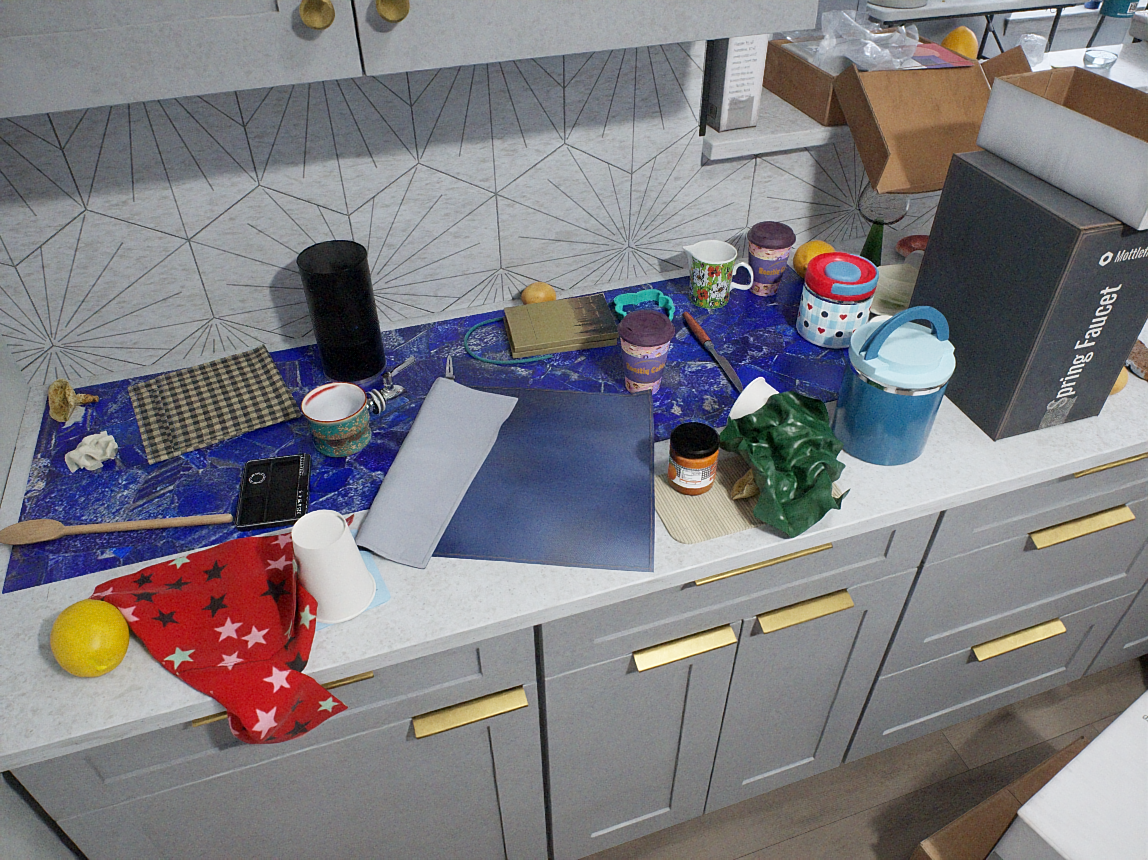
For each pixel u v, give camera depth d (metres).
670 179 1.469
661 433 1.226
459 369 1.349
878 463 1.172
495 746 1.199
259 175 1.238
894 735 1.667
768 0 0.993
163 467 1.174
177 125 1.160
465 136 1.303
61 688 0.907
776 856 1.650
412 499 1.117
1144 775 1.260
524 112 1.311
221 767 1.023
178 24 0.814
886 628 1.370
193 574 1.026
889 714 1.593
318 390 1.193
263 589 0.990
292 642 0.940
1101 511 1.369
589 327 1.395
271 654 0.924
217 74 0.852
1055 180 1.086
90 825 1.010
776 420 1.135
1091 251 1.023
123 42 0.808
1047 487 1.273
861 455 1.176
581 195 1.432
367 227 1.343
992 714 1.885
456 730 1.141
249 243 1.296
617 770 1.382
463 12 0.892
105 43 0.803
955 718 1.720
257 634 0.949
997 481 1.151
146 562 1.044
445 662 1.050
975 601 1.431
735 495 1.115
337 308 1.228
